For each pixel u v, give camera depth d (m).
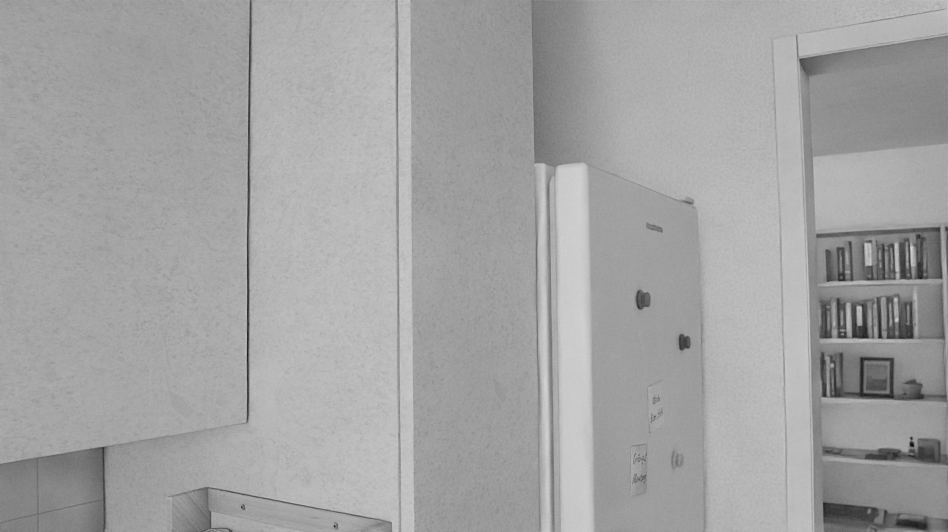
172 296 0.839
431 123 0.851
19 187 0.697
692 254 1.491
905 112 3.242
